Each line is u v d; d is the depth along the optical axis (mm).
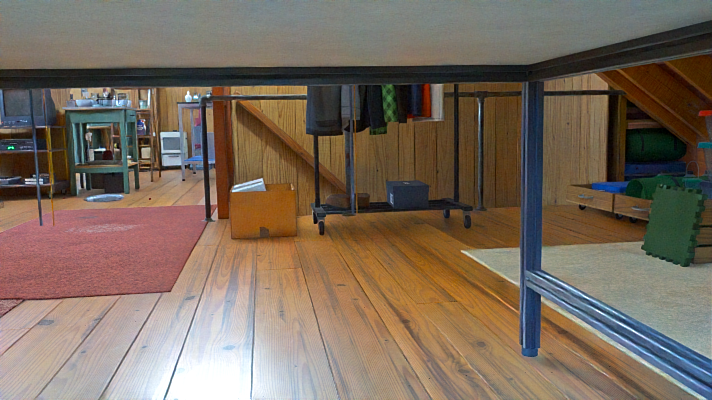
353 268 2564
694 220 2413
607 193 3641
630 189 3553
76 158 8547
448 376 1452
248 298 2148
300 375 1476
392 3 693
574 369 1478
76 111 5575
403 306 2016
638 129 4534
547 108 5197
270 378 1462
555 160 5090
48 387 1440
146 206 4768
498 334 1732
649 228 2673
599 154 4424
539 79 1419
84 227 3762
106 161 5694
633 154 4481
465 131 5210
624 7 749
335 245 3071
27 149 5341
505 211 4104
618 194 3539
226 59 1227
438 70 1450
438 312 1945
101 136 8991
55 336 1796
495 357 1564
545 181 5285
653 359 1021
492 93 4097
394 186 3441
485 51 1183
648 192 3382
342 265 2625
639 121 4355
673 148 4506
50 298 2193
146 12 717
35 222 4011
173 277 2450
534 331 1557
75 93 8893
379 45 1059
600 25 888
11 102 5304
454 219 3812
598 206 3744
